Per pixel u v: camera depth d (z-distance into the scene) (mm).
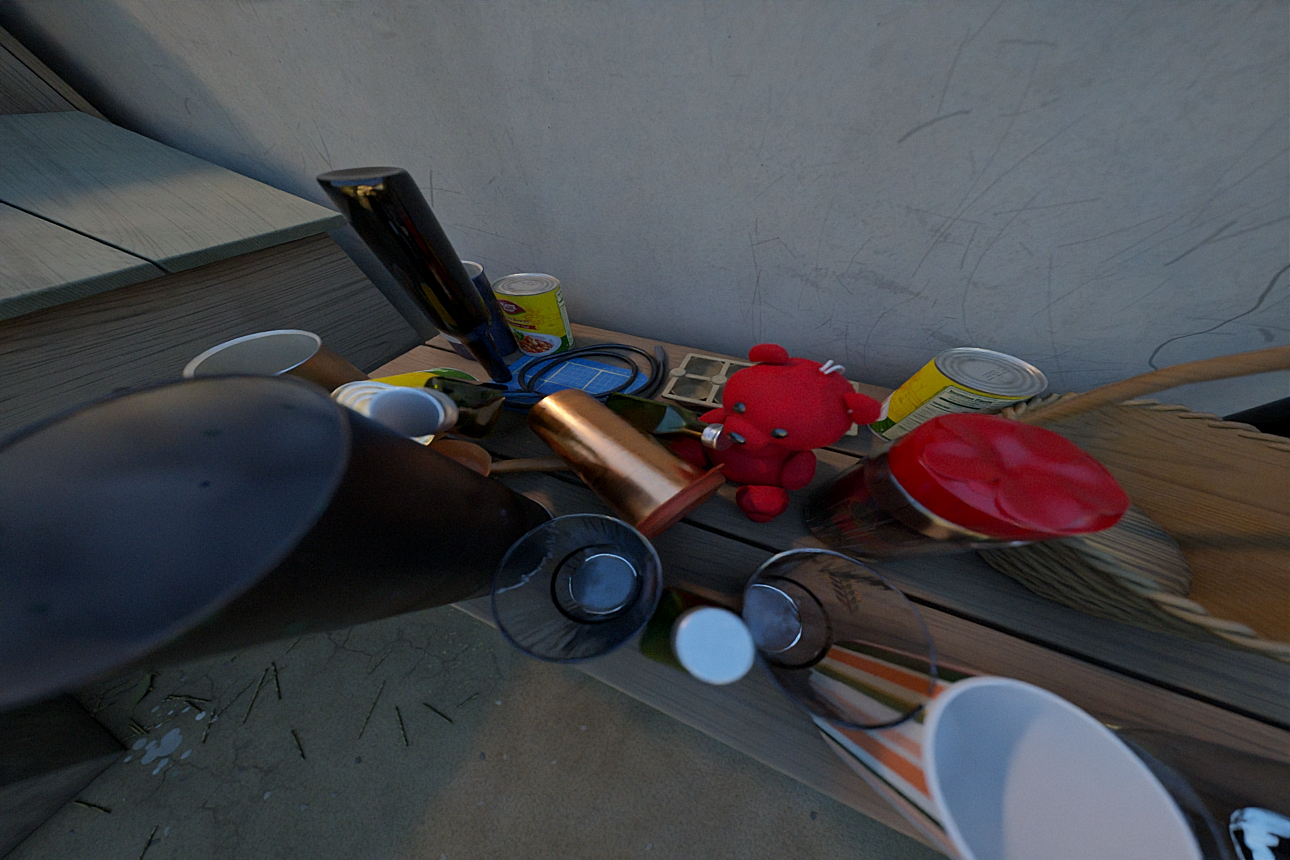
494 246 423
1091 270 237
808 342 378
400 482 97
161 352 346
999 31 169
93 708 653
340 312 466
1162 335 255
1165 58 160
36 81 383
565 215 349
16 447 84
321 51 294
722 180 270
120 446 99
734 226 297
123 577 99
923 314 305
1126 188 199
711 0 193
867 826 543
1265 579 205
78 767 558
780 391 172
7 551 84
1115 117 179
